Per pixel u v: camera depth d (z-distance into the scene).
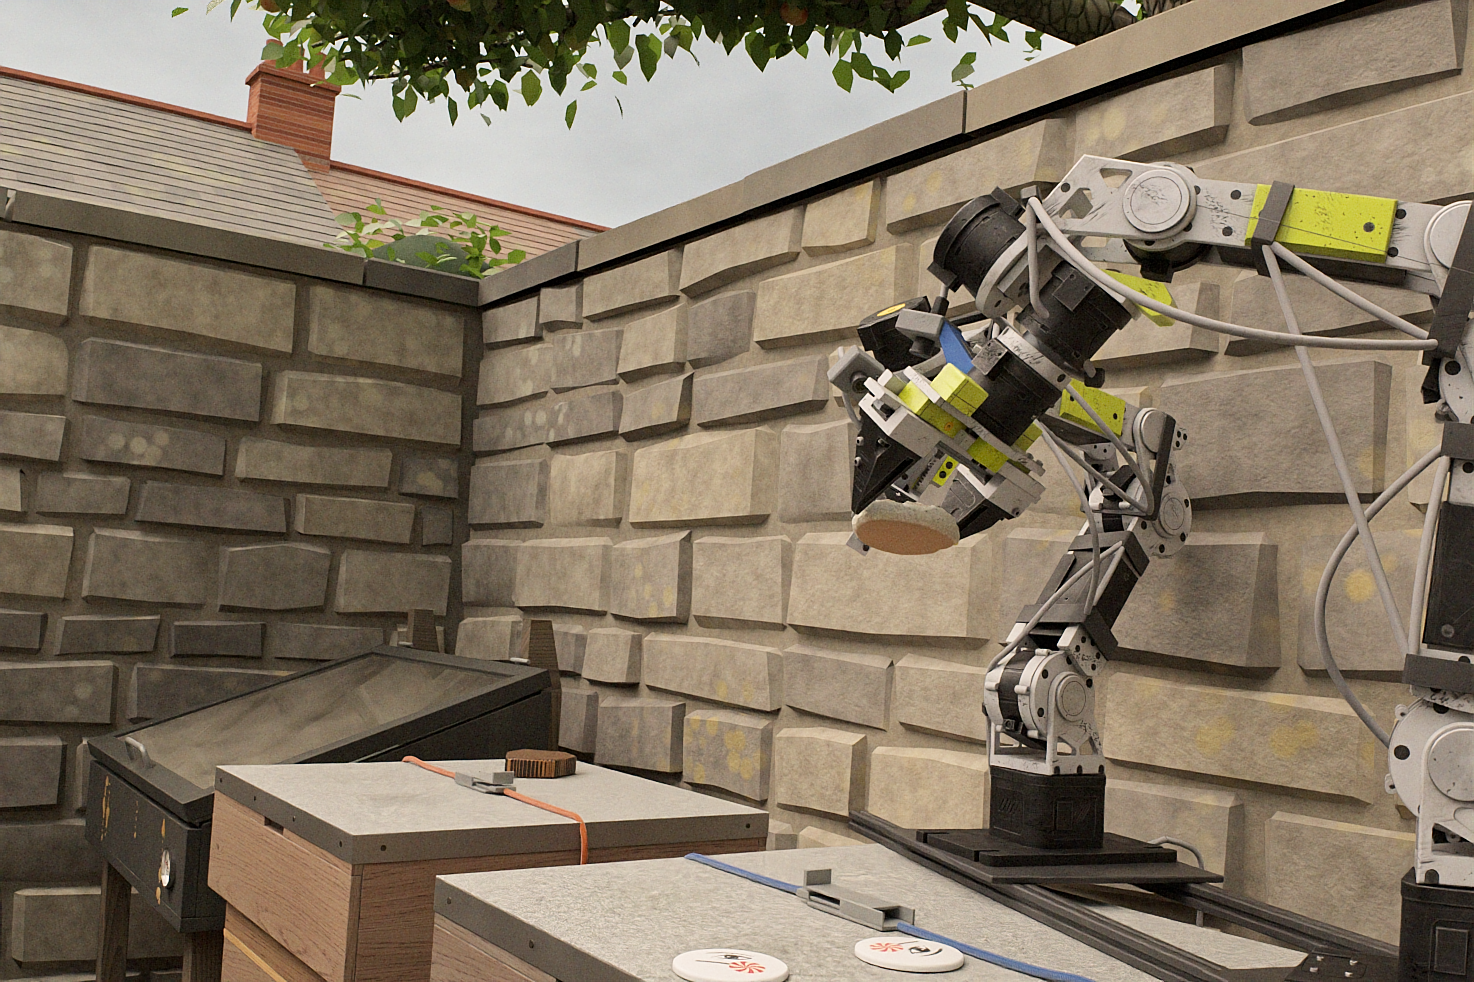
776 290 2.045
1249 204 0.845
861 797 1.798
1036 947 0.994
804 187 2.001
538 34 2.842
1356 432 1.269
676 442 2.263
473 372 2.976
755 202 2.103
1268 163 1.375
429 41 2.817
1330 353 1.312
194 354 2.629
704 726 2.082
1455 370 0.782
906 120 1.825
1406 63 1.259
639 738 2.237
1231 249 0.867
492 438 2.853
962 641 1.662
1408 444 1.235
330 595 2.771
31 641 2.435
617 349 2.459
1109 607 1.272
